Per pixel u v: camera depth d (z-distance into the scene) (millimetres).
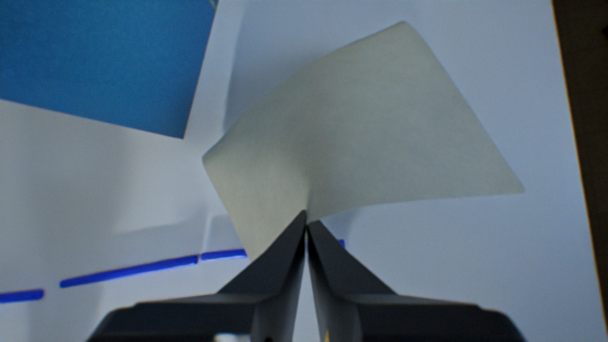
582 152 1013
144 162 288
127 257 290
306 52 278
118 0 165
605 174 1012
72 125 290
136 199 289
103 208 290
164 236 288
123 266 291
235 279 75
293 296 91
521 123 271
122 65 181
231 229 285
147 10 189
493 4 270
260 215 181
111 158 289
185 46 245
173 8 215
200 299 54
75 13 142
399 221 278
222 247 286
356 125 143
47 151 292
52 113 291
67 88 148
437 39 273
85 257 292
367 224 279
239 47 281
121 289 291
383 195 113
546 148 271
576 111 1011
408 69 184
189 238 287
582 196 270
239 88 282
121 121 193
